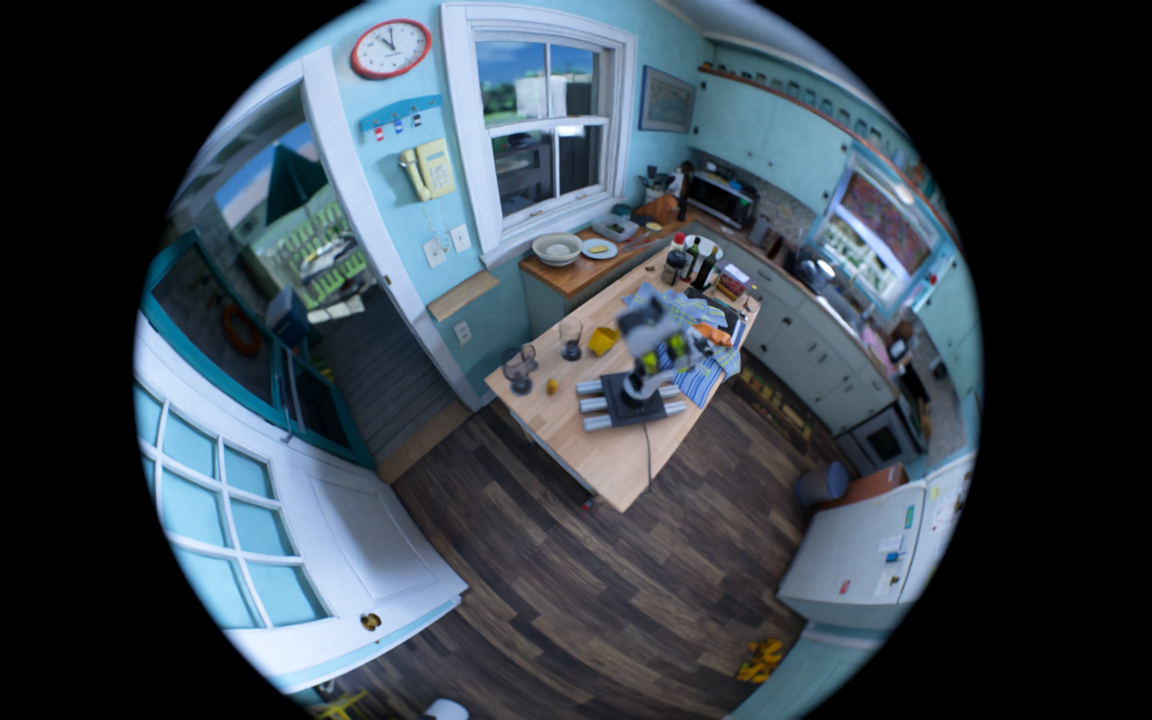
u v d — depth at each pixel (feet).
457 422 5.825
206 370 1.077
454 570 4.130
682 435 2.634
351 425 5.411
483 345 4.772
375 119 1.085
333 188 1.434
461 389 5.017
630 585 3.974
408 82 1.005
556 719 1.953
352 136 1.112
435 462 5.347
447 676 2.563
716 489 4.881
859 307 3.820
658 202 4.345
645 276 3.935
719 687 1.951
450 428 5.748
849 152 1.539
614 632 3.404
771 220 4.920
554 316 4.413
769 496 4.607
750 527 4.302
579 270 3.845
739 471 5.031
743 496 4.713
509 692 2.468
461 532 4.581
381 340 7.189
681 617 3.426
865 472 3.989
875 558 1.174
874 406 3.391
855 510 2.541
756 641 2.563
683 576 3.954
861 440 3.978
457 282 3.414
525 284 4.398
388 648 1.389
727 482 4.933
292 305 4.943
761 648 2.331
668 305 3.401
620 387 2.743
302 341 5.492
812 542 3.269
